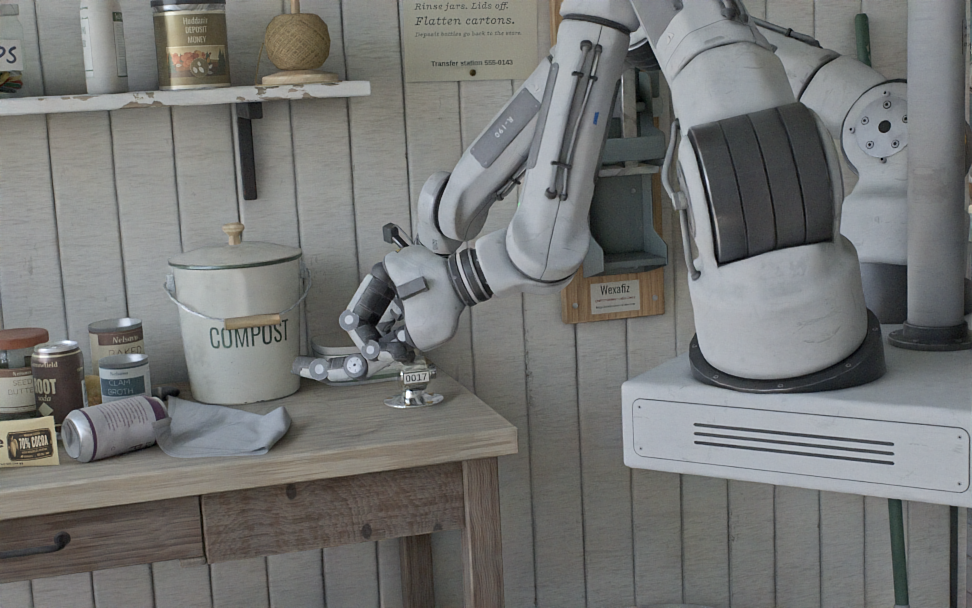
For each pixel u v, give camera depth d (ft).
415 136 7.340
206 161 7.063
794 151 3.787
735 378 4.076
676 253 7.851
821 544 8.391
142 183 6.994
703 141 3.850
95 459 5.758
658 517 8.056
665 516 8.067
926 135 4.363
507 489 7.772
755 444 4.005
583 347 7.774
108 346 6.701
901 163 5.001
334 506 5.931
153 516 5.724
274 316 6.538
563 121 4.840
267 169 7.153
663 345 7.908
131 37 6.880
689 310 7.923
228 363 6.570
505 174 6.242
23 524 5.585
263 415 6.394
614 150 7.243
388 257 5.041
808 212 3.815
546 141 4.894
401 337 5.012
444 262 5.015
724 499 8.158
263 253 6.581
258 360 6.592
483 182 6.245
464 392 6.646
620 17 4.842
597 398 7.842
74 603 7.198
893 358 4.336
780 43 5.490
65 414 6.101
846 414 3.856
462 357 7.587
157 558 5.754
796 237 3.881
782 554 8.318
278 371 6.663
